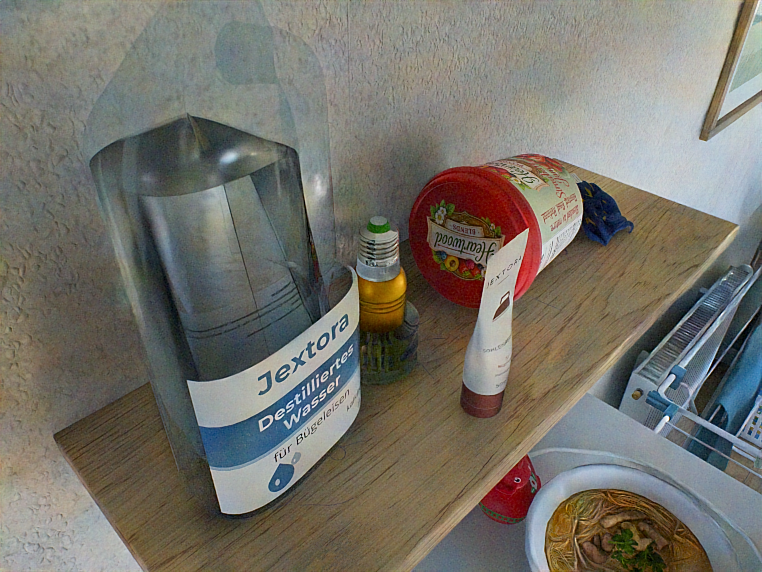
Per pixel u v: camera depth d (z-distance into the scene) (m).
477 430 0.393
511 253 0.338
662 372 1.481
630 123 0.858
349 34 0.422
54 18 0.288
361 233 0.374
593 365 0.442
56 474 0.406
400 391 0.420
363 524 0.339
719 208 1.524
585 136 0.770
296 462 0.337
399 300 0.395
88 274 0.359
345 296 0.317
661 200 0.644
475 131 0.586
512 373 0.435
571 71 0.671
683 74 0.927
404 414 0.404
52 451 0.395
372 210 0.526
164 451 0.378
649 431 0.788
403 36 0.461
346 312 0.323
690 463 0.744
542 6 0.576
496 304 0.352
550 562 0.594
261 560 0.322
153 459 0.373
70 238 0.341
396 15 0.446
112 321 0.385
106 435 0.387
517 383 0.427
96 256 0.358
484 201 0.435
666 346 1.552
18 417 0.366
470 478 0.364
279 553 0.325
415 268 0.539
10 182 0.306
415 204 0.475
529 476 0.647
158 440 0.385
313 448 0.346
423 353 0.451
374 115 0.476
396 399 0.414
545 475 0.730
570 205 0.484
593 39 0.675
